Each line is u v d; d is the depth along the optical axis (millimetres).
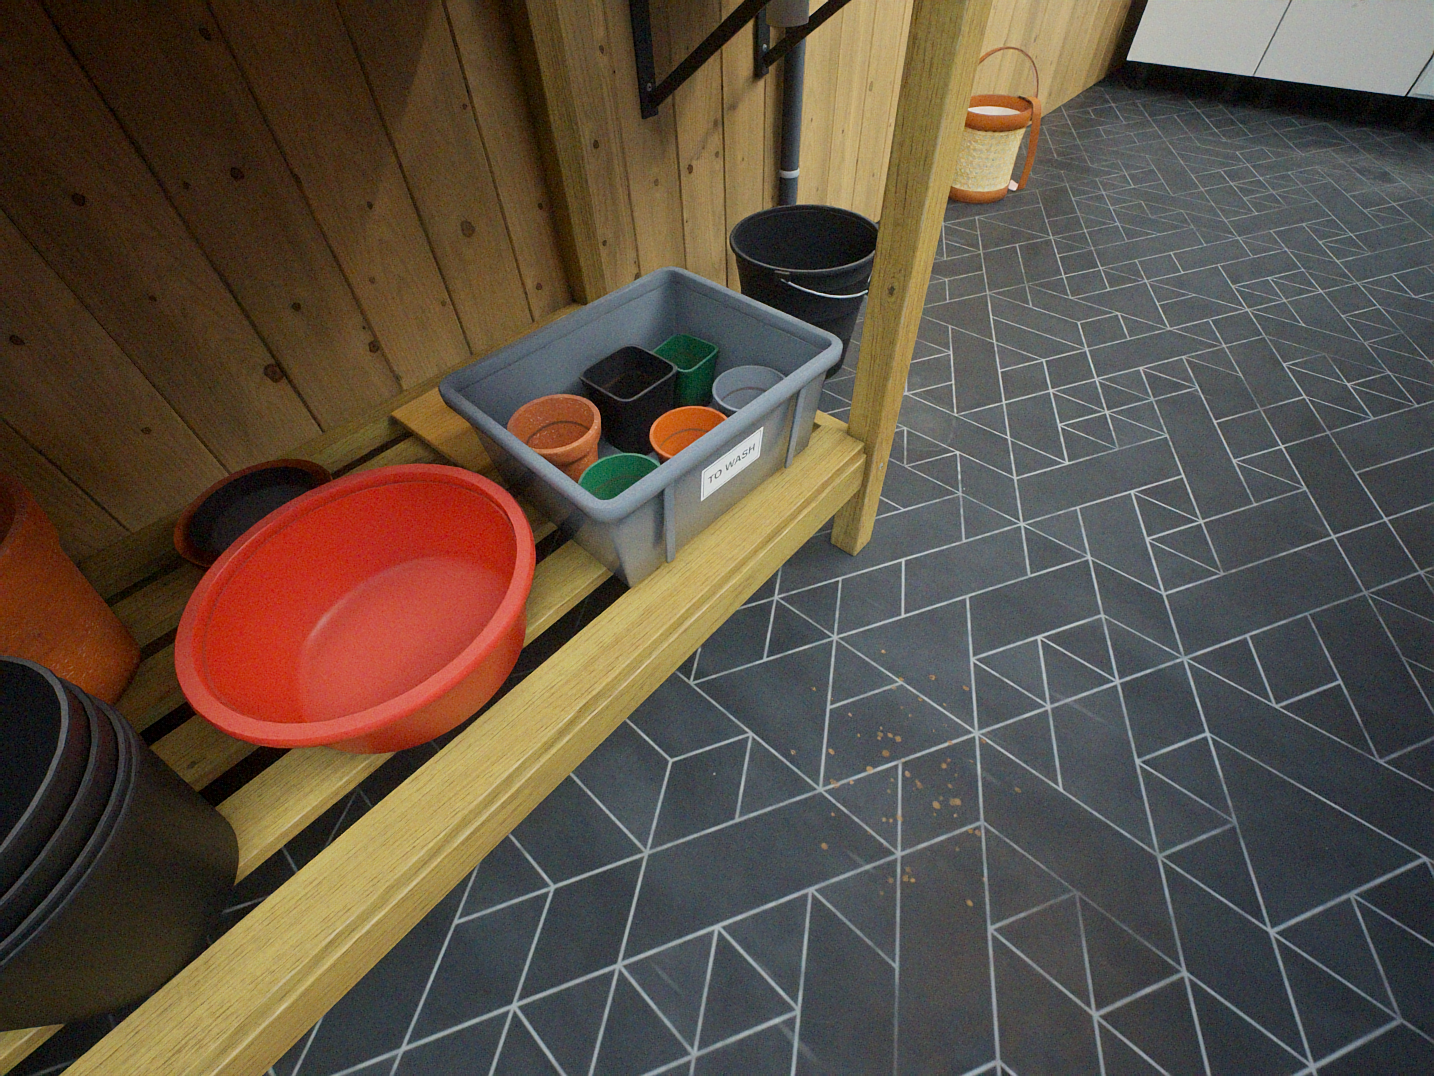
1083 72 2374
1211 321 1375
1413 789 724
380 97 746
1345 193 1776
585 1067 590
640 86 990
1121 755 762
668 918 667
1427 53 1916
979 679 835
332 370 855
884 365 724
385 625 649
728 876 691
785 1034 600
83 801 360
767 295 1125
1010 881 678
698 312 822
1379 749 755
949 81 513
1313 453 1093
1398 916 644
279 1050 481
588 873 698
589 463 720
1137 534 988
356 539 655
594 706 607
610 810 742
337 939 477
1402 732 768
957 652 863
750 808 738
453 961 649
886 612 910
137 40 582
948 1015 605
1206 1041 585
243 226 707
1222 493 1039
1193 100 2356
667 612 652
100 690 585
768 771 765
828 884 682
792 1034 600
